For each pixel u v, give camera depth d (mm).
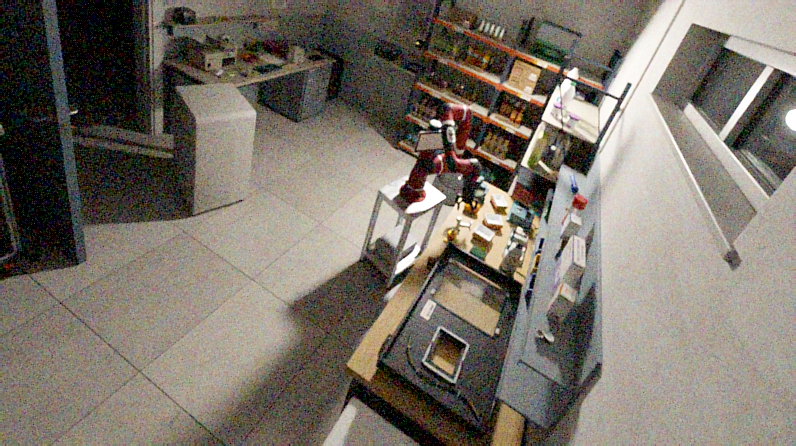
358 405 1285
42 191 2067
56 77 1702
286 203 3094
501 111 3933
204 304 2197
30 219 2240
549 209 2249
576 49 3756
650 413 713
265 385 1940
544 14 3779
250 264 2512
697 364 647
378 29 4547
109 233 2398
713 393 584
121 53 4347
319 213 3111
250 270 2474
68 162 1893
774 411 473
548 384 1284
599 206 1745
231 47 3282
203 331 2071
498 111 3955
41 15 1579
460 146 2459
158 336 1984
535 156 2667
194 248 2488
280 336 2172
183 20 2995
